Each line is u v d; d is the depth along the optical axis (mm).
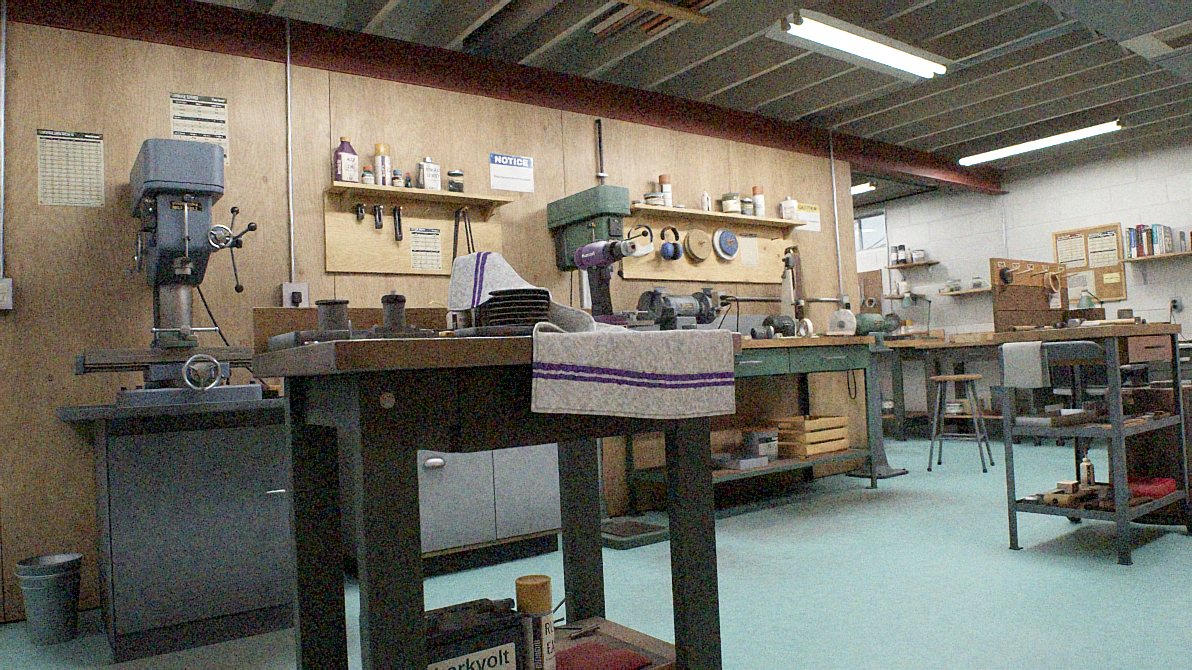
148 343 2963
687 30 4155
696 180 4681
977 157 6112
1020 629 2167
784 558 3134
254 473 2489
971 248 7196
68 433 2790
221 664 2213
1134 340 2834
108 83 2933
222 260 3138
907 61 3973
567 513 1814
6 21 2734
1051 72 4557
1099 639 2045
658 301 4093
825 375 5253
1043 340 2929
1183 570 2593
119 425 2288
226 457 2443
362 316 1609
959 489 4438
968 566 2847
